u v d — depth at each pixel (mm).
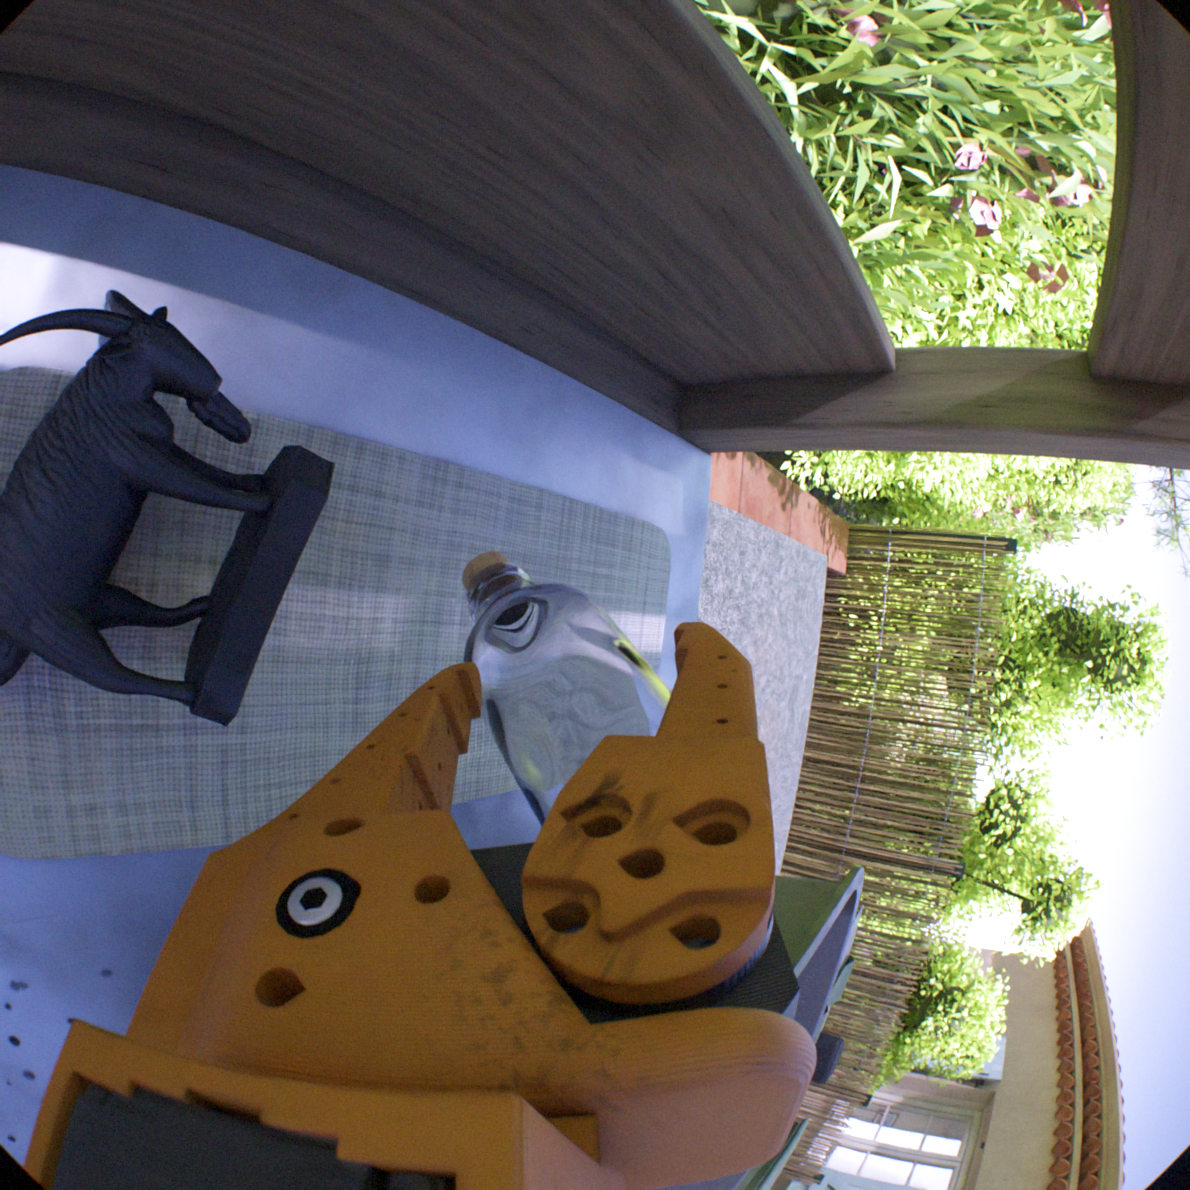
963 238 825
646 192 153
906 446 277
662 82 104
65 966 91
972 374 228
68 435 82
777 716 1139
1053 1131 1710
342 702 171
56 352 93
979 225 666
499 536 220
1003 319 1151
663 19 83
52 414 81
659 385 306
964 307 1187
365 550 175
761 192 144
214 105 98
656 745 61
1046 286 742
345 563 170
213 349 129
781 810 1251
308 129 119
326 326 156
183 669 130
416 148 134
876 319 213
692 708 86
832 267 176
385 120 120
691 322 241
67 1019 86
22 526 78
